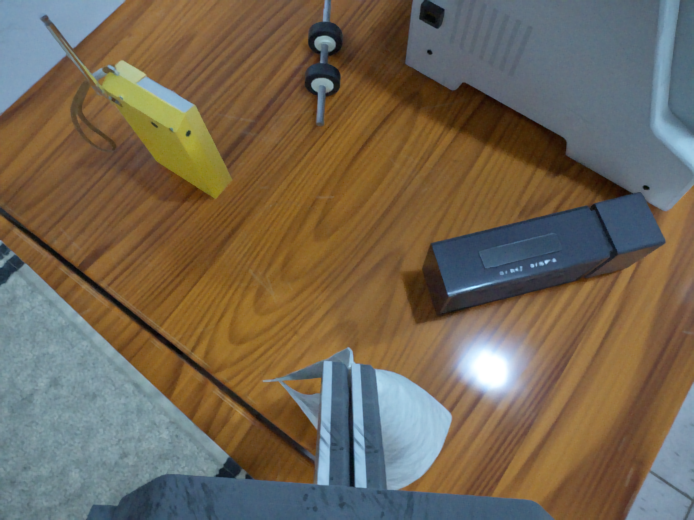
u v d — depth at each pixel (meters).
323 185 0.525
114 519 0.118
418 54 0.531
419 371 0.458
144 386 0.457
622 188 0.513
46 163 0.544
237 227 0.512
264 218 0.514
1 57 0.531
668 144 0.426
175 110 0.409
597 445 0.433
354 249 0.500
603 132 0.458
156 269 0.499
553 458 0.430
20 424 0.449
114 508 0.122
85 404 0.453
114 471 0.434
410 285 0.486
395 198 0.517
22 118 0.565
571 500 0.419
